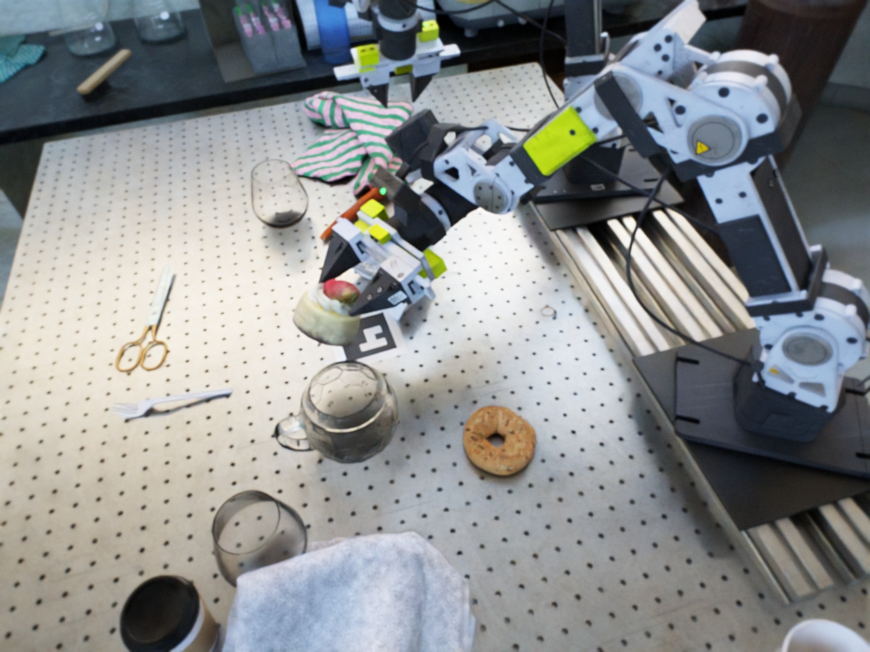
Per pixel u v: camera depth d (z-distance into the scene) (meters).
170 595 0.509
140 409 0.756
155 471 0.703
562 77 1.864
